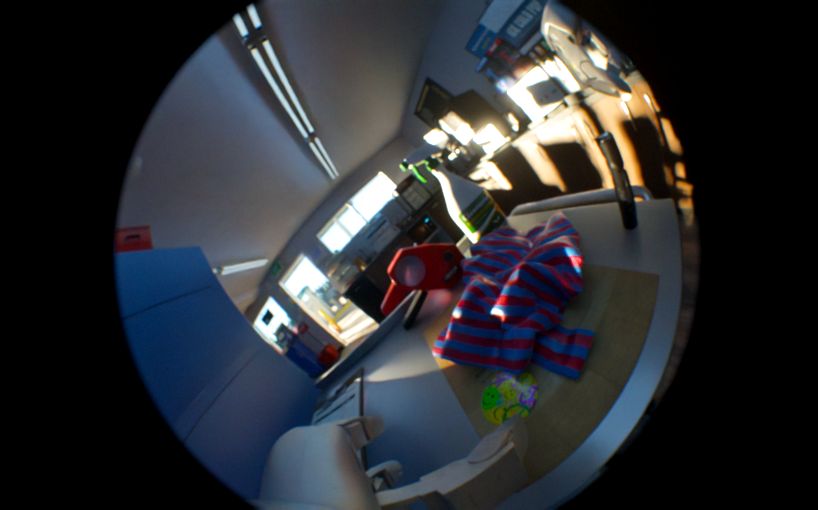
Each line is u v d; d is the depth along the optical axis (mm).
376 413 198
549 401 69
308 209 2789
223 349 243
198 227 733
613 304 70
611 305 72
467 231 375
